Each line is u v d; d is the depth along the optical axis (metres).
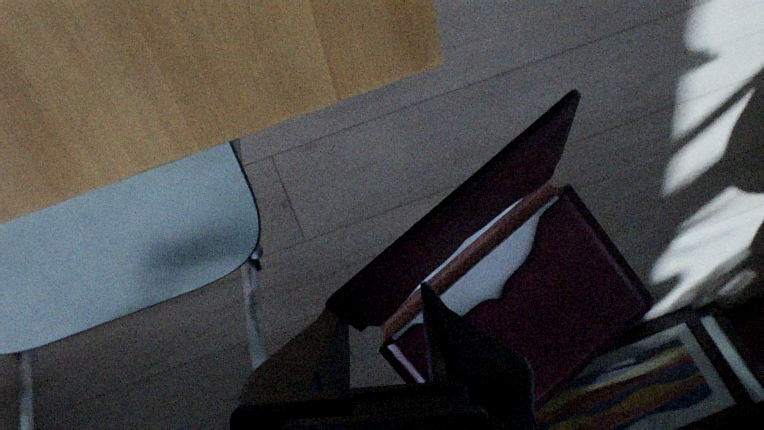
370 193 1.482
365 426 0.168
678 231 1.923
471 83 1.366
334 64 0.358
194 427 1.859
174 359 1.650
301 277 1.592
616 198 1.743
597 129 1.557
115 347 1.563
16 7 0.292
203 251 0.802
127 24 0.312
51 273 0.765
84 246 0.755
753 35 1.506
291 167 1.372
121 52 0.319
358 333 1.796
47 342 0.814
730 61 1.539
